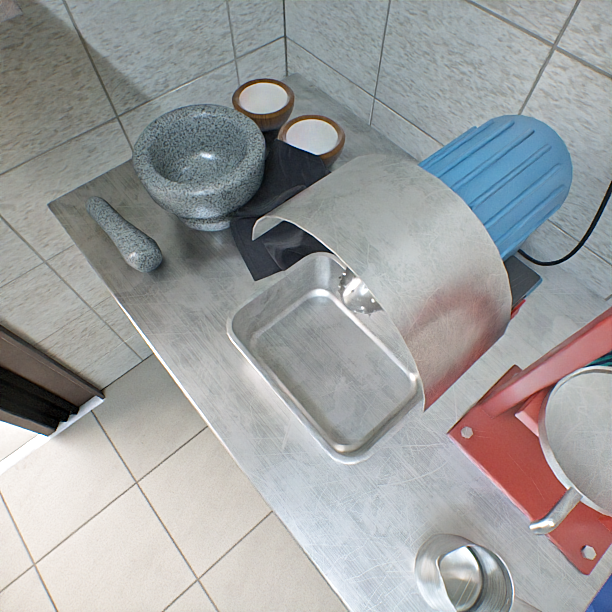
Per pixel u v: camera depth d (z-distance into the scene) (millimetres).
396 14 596
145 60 666
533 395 421
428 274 317
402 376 545
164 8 631
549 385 391
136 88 689
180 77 728
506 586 375
